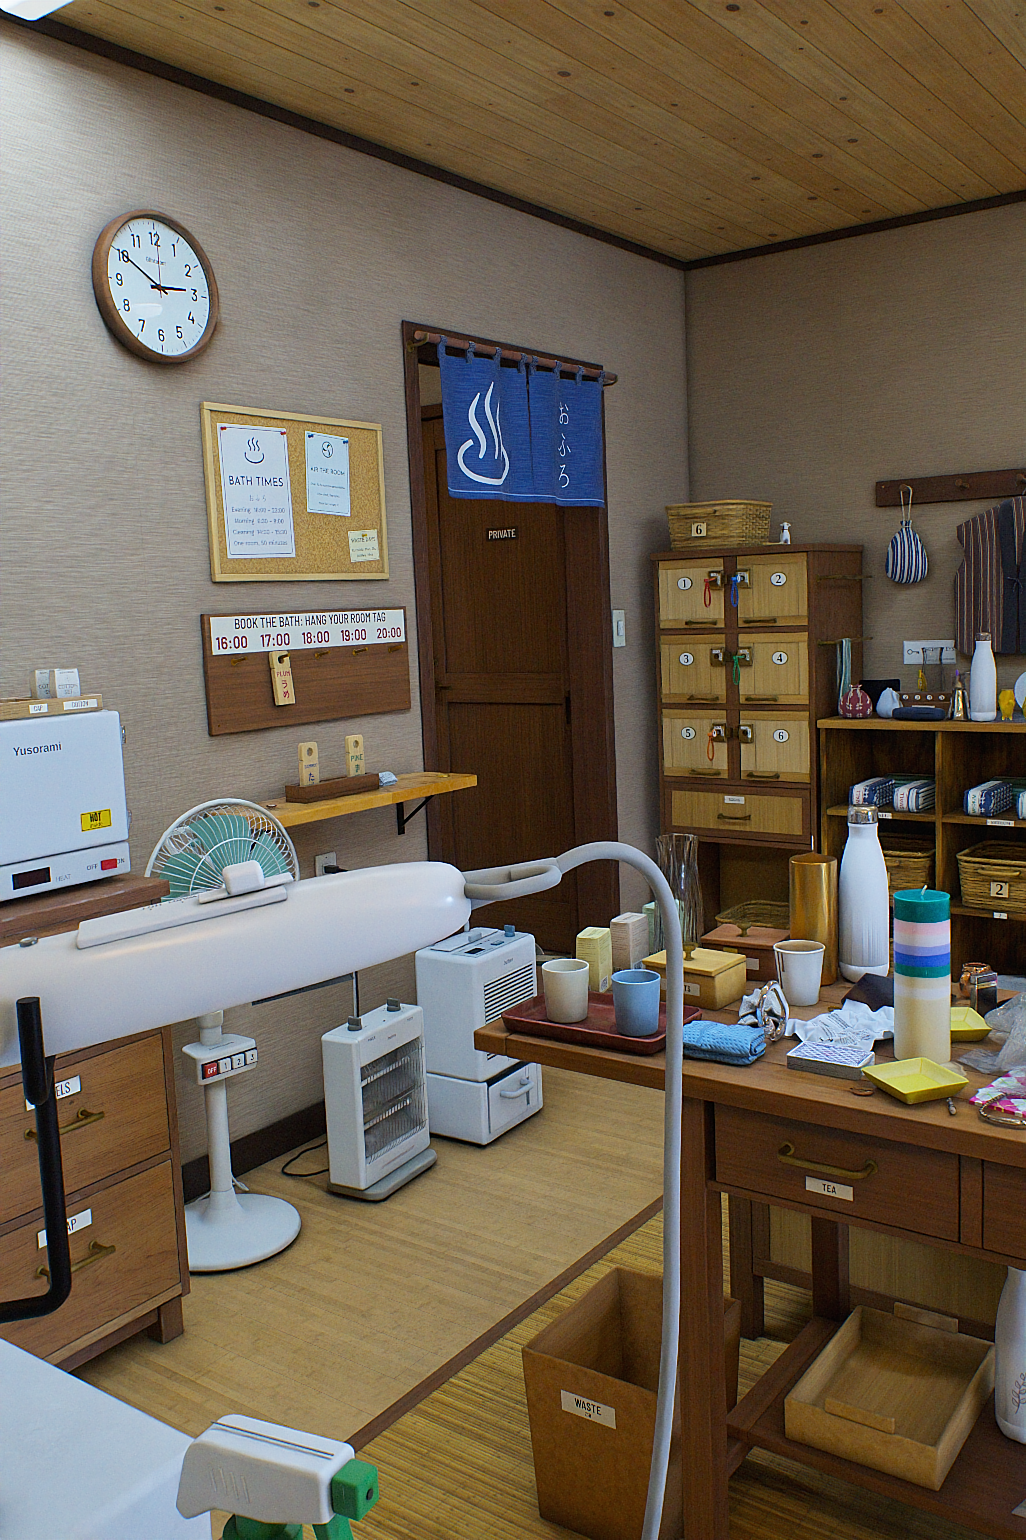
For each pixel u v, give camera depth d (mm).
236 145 2911
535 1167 3009
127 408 2704
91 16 2511
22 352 2504
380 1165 2901
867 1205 1468
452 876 383
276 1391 2183
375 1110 2868
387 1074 3022
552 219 3885
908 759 4273
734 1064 1576
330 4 2502
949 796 3891
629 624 4350
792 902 1881
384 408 3337
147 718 2775
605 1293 2002
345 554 3229
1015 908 3762
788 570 4028
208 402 2856
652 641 4477
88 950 354
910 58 2871
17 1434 701
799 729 4071
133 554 2730
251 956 360
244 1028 3033
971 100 3134
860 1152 1465
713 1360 1628
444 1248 2647
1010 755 4079
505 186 3634
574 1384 1778
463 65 2810
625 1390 1730
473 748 4975
